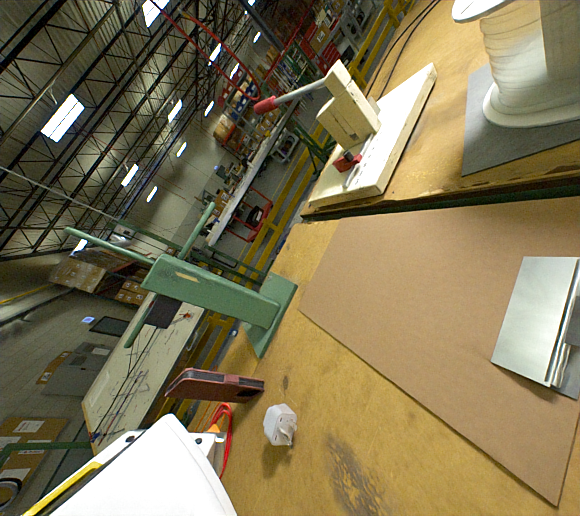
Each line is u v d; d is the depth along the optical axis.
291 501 0.223
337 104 0.377
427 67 0.366
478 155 0.242
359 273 0.302
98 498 0.066
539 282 0.150
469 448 0.143
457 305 0.187
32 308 4.981
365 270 0.296
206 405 0.496
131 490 0.069
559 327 0.131
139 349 1.734
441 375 0.172
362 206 0.386
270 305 0.406
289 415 0.261
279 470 0.253
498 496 0.125
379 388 0.208
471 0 0.185
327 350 0.284
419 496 0.151
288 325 0.386
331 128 0.436
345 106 0.373
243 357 0.465
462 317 0.180
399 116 0.361
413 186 0.304
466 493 0.135
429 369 0.180
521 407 0.132
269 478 0.259
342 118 0.400
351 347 0.253
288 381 0.315
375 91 0.611
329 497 0.196
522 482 0.121
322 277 0.370
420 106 0.360
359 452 0.194
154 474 0.072
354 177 0.384
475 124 0.267
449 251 0.215
